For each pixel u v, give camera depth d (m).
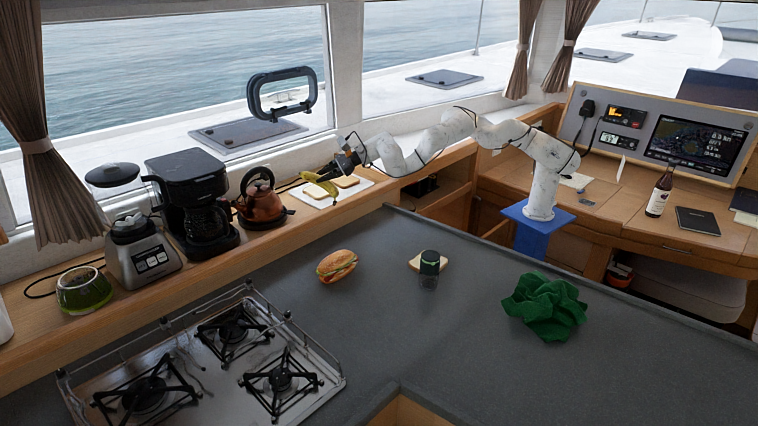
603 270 2.008
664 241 1.823
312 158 1.881
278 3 1.537
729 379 1.028
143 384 0.956
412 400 0.988
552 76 2.628
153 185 1.307
